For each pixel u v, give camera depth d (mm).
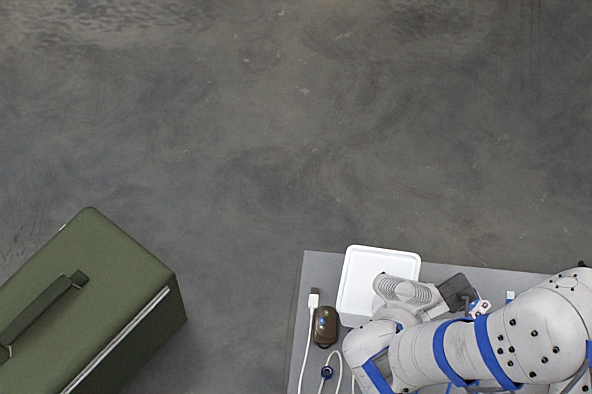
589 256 2523
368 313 1579
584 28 2794
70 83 2711
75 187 2588
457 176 2609
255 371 2399
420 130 2662
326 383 1613
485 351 1013
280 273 2498
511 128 2666
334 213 2564
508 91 2711
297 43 2767
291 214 2562
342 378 1617
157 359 2409
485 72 2735
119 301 2152
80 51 2751
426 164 2622
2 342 2114
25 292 2158
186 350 2418
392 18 2802
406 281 1392
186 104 2688
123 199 2575
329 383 1613
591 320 951
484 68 2740
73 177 2599
